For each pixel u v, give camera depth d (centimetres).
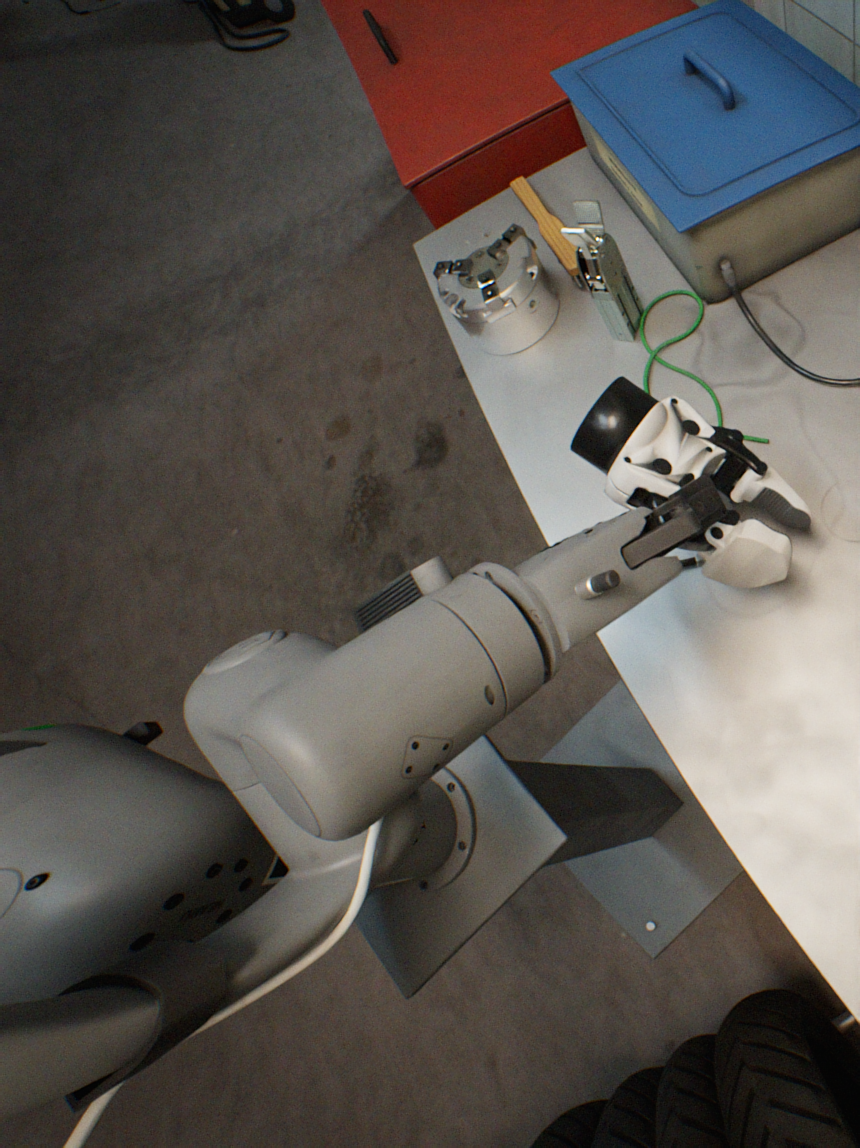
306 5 253.9
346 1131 102.7
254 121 219.7
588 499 63.7
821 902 50.1
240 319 178.9
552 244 71.7
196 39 243.2
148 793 29.4
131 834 27.6
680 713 56.1
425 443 160.7
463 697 28.4
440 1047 107.7
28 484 155.6
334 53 237.2
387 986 111.6
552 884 121.6
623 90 68.4
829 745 55.3
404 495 155.0
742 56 70.5
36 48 237.6
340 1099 104.4
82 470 157.4
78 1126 21.2
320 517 152.3
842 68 74.4
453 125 79.5
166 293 183.9
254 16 244.1
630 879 121.7
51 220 197.4
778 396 68.1
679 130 65.1
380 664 26.1
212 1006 21.5
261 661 26.6
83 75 231.3
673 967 116.0
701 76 69.0
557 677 138.8
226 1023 108.8
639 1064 108.0
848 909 49.9
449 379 168.2
